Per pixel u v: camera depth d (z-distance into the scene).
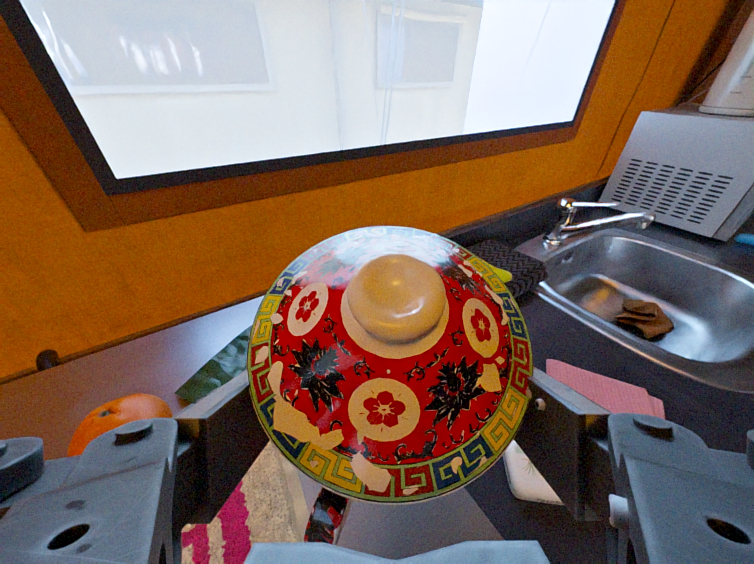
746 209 0.691
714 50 1.070
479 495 0.301
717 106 0.721
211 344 0.324
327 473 0.065
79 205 0.344
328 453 0.066
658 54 0.914
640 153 0.810
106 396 0.272
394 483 0.064
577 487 0.058
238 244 0.473
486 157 0.705
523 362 0.079
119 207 0.366
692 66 1.095
